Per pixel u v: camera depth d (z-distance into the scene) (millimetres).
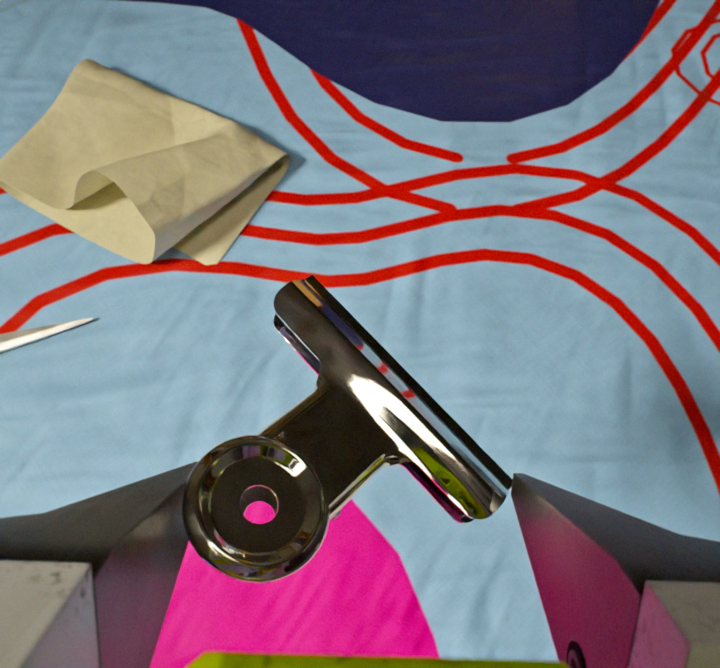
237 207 392
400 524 323
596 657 93
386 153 422
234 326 363
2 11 453
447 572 315
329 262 385
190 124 411
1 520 93
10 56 436
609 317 382
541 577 119
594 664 93
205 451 332
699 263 402
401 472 335
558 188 420
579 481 339
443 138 431
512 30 479
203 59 446
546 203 414
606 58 473
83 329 356
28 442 328
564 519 108
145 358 352
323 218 398
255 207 395
